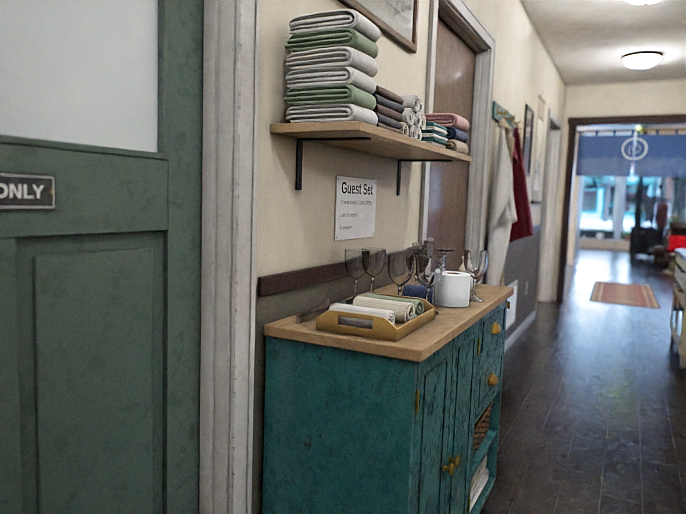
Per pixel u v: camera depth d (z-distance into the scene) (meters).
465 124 2.114
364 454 1.315
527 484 2.375
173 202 1.224
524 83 4.381
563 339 4.970
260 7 1.288
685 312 4.141
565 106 6.709
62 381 1.020
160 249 1.218
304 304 1.612
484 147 3.358
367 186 1.920
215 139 1.277
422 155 1.929
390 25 1.985
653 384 3.787
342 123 1.299
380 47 1.940
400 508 1.282
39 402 0.983
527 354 4.431
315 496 1.386
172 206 1.222
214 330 1.326
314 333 1.339
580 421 3.091
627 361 4.331
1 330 0.906
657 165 6.370
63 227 0.991
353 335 1.322
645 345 4.858
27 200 0.923
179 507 1.317
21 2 0.913
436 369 1.379
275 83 1.400
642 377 3.935
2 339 0.909
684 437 2.923
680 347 4.172
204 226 1.303
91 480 1.094
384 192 2.070
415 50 2.184
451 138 2.037
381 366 1.278
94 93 1.048
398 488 1.281
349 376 1.317
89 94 1.038
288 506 1.426
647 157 6.409
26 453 0.975
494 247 3.537
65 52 0.989
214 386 1.340
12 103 0.912
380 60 1.949
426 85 2.372
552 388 3.630
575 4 4.008
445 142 2.007
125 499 1.175
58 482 1.028
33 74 0.940
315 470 1.381
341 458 1.344
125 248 1.133
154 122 1.183
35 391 0.979
